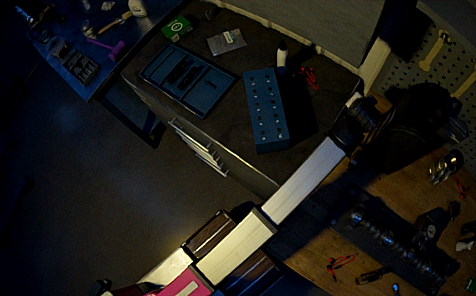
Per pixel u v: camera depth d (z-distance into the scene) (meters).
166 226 1.831
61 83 2.360
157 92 1.090
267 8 0.577
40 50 1.340
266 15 0.604
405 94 0.701
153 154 1.993
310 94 1.011
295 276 1.641
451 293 0.693
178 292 0.709
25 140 2.234
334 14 0.460
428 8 0.324
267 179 0.964
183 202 1.867
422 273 0.689
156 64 1.130
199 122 1.028
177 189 1.897
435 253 0.757
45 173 2.079
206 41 1.138
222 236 1.514
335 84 1.012
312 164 0.629
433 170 0.839
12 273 1.823
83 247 1.845
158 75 1.110
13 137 2.284
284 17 0.569
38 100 2.358
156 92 1.091
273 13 0.580
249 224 0.662
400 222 0.819
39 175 2.084
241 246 0.665
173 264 1.508
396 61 0.744
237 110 1.024
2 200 2.079
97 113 2.170
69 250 1.848
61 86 2.347
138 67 1.144
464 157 0.786
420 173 0.871
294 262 0.849
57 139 2.161
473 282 0.671
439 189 0.840
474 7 0.320
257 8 0.599
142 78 1.113
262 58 1.080
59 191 2.008
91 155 2.060
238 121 1.011
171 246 1.787
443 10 0.318
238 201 1.828
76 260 1.818
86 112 2.193
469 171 0.808
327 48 0.569
